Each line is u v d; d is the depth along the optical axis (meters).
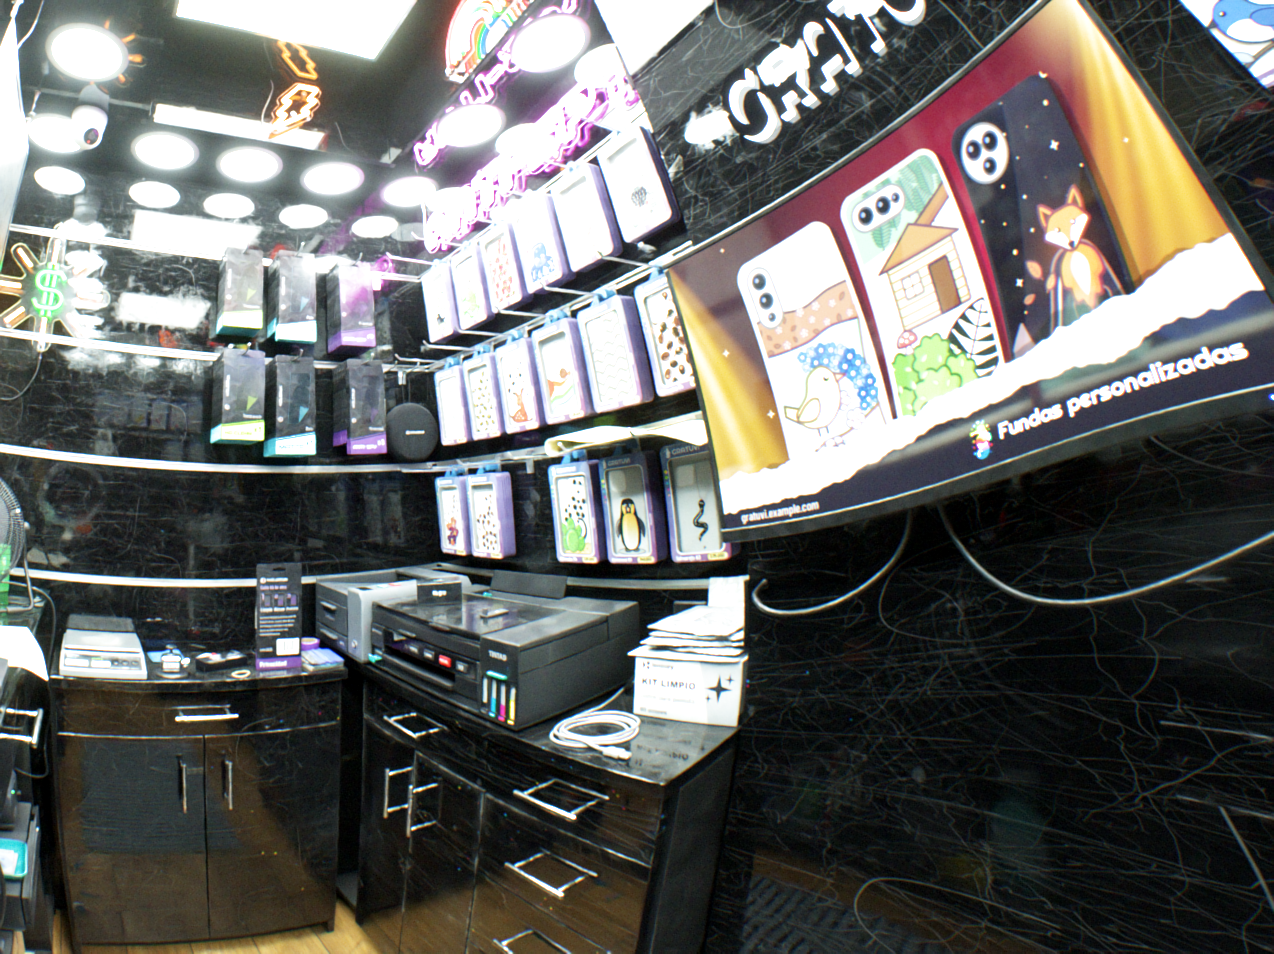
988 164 0.211
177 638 1.059
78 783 0.678
